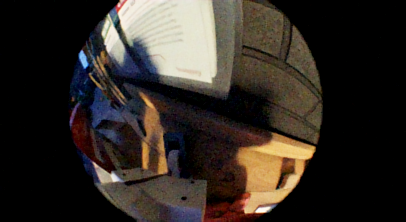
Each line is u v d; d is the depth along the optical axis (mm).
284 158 129
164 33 52
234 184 142
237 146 204
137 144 243
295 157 95
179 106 184
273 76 64
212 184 155
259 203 68
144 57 91
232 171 166
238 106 134
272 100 87
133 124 295
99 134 180
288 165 105
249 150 188
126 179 57
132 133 271
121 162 168
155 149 230
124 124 294
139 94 265
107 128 217
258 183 120
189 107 179
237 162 178
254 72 77
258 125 143
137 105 355
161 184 77
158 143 241
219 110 171
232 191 130
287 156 117
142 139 254
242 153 189
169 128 267
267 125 128
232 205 73
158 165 199
